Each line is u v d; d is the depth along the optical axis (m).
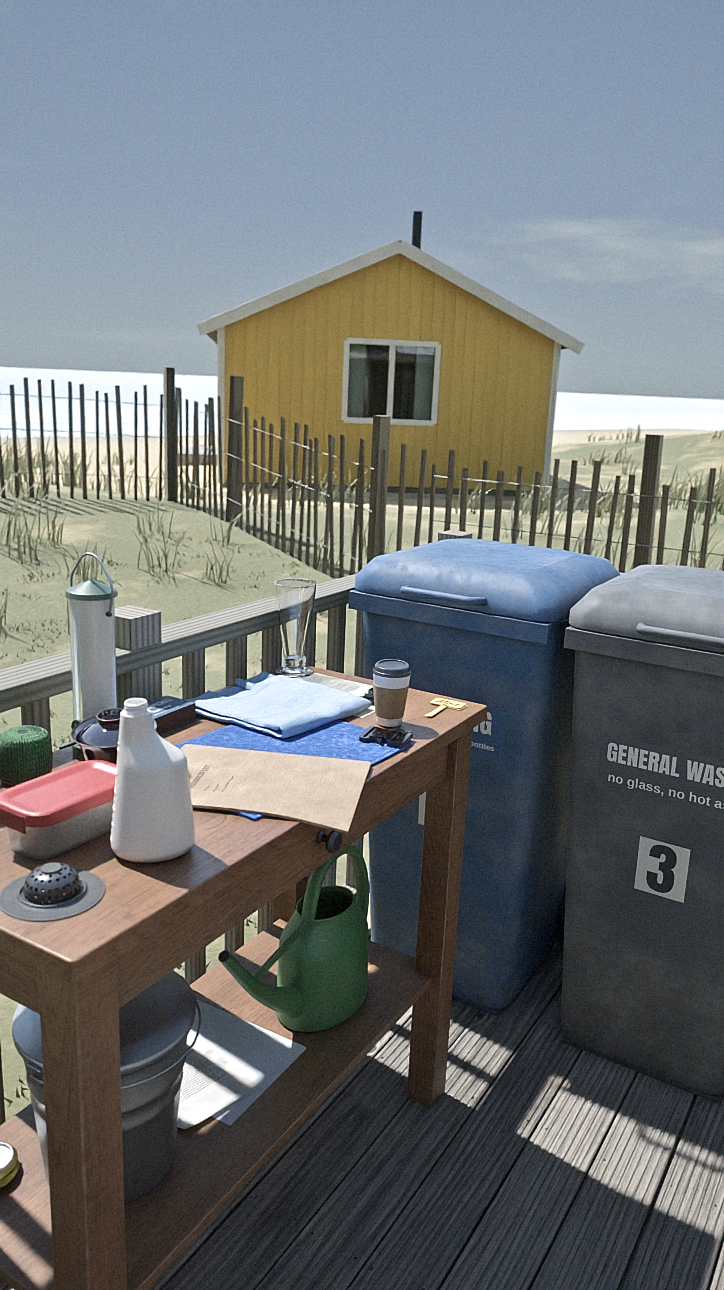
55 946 0.982
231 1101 1.531
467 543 2.317
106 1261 1.118
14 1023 1.313
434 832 1.812
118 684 1.656
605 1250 1.649
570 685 2.122
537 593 1.934
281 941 1.717
